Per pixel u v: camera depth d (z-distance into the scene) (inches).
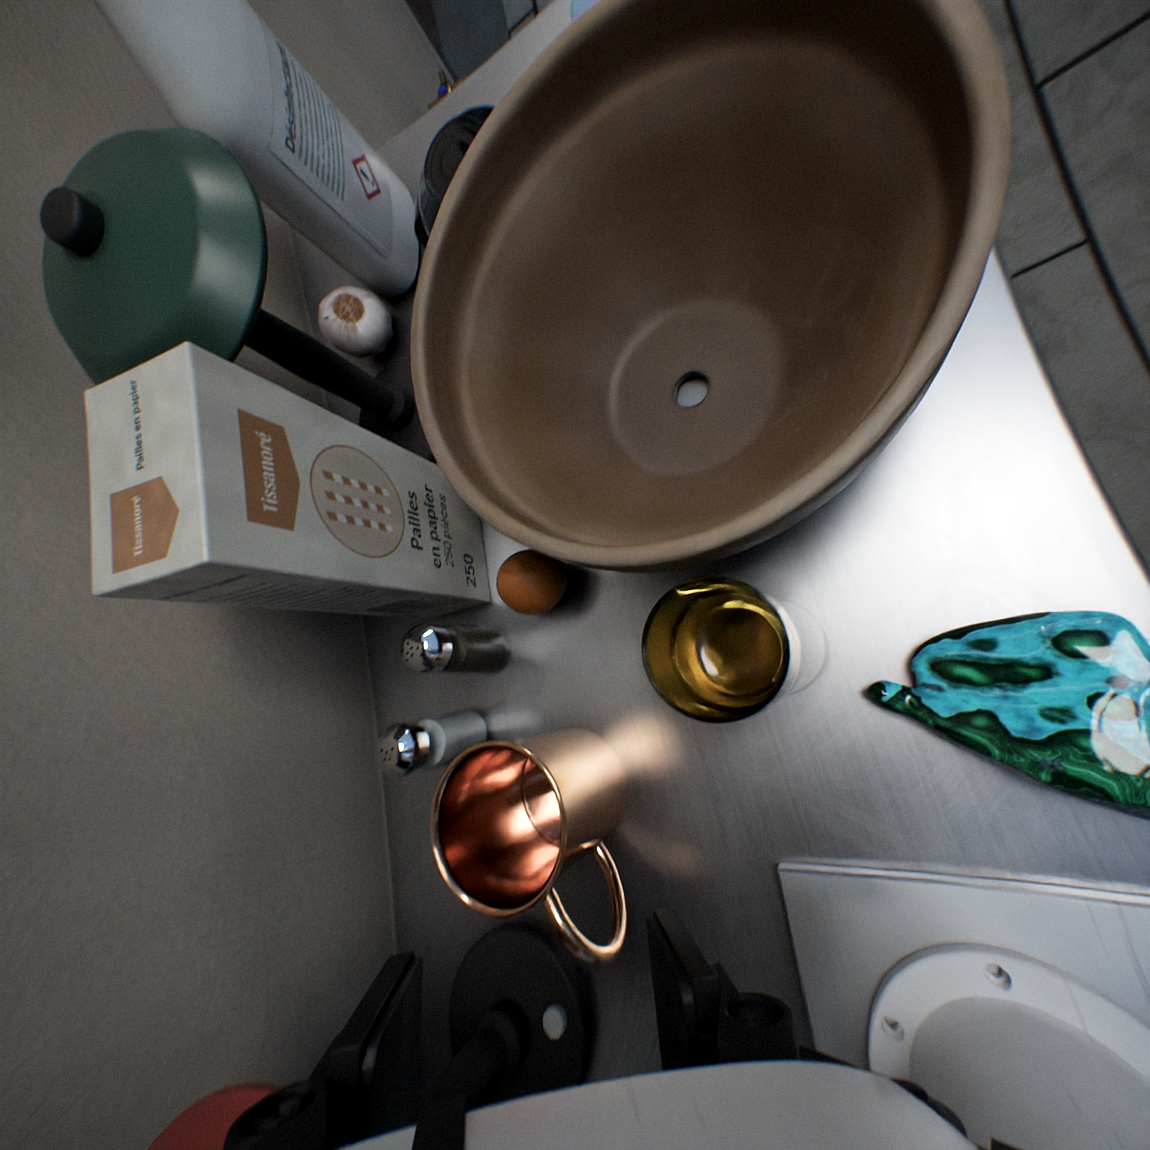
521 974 15.49
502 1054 14.36
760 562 14.76
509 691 17.36
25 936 11.67
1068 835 12.00
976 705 11.89
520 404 15.44
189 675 14.85
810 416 13.13
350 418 21.43
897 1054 11.97
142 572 10.92
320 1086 4.02
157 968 13.04
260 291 12.41
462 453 13.48
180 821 13.90
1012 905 11.80
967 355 13.58
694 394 16.06
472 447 14.05
